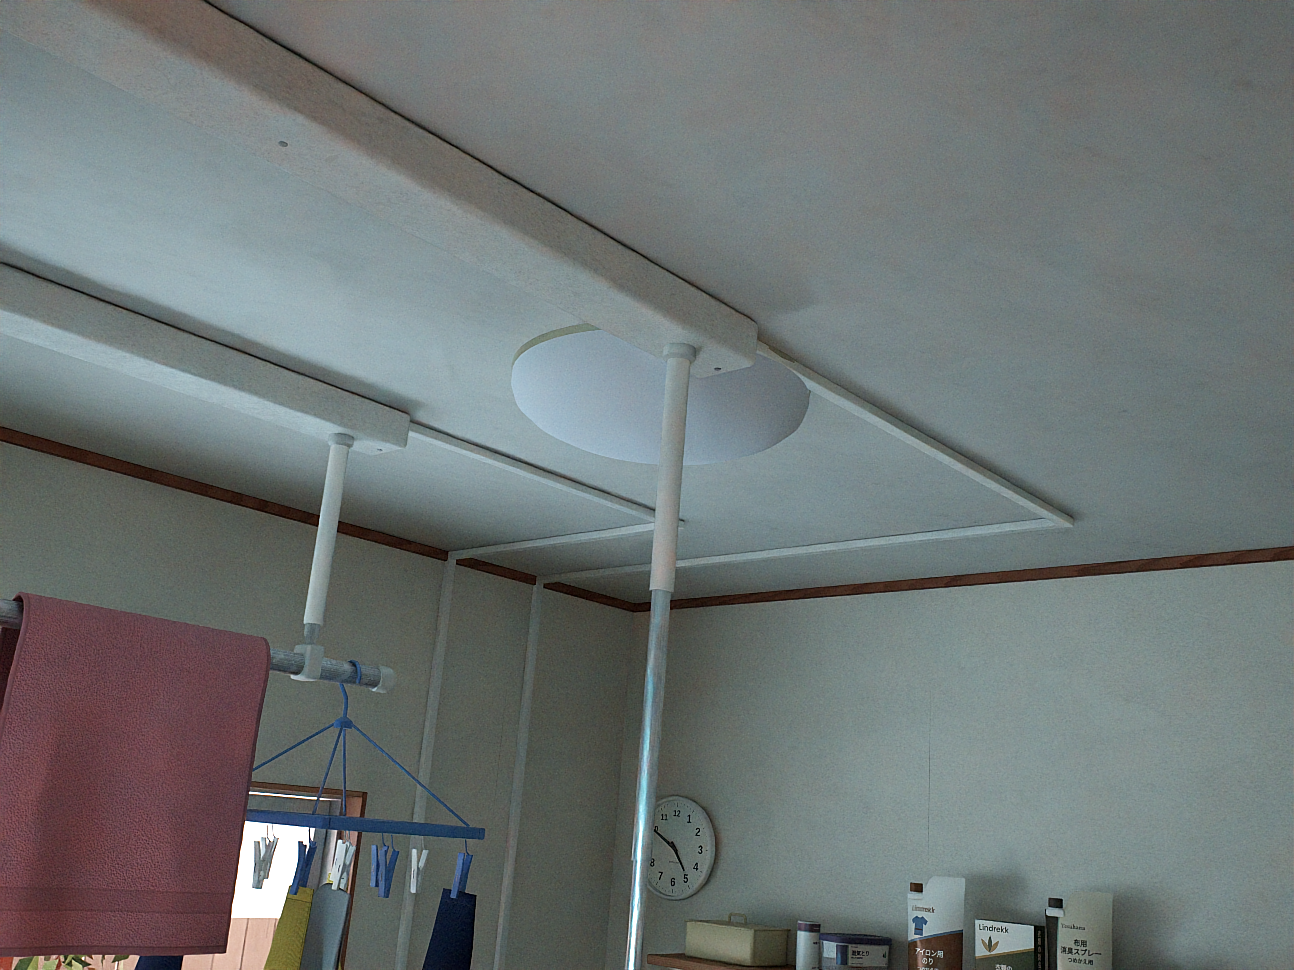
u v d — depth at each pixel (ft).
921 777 8.562
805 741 9.270
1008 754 8.186
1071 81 3.167
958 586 8.734
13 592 6.938
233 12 3.159
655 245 4.224
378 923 8.450
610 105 3.432
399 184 3.566
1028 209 3.801
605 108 3.448
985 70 3.151
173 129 3.734
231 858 5.209
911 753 8.660
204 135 3.754
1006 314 4.538
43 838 4.632
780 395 5.084
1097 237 3.936
